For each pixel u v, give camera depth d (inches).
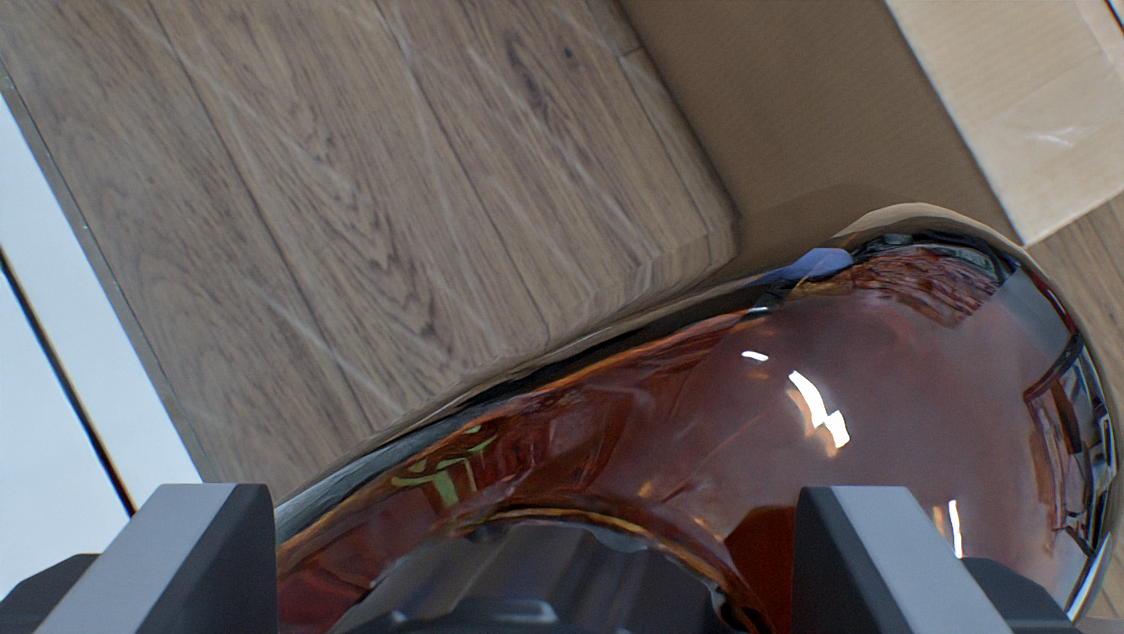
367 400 54.35
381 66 56.42
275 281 54.30
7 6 53.75
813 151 50.76
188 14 55.13
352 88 56.04
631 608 3.16
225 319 53.70
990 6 43.49
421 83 56.66
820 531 3.69
